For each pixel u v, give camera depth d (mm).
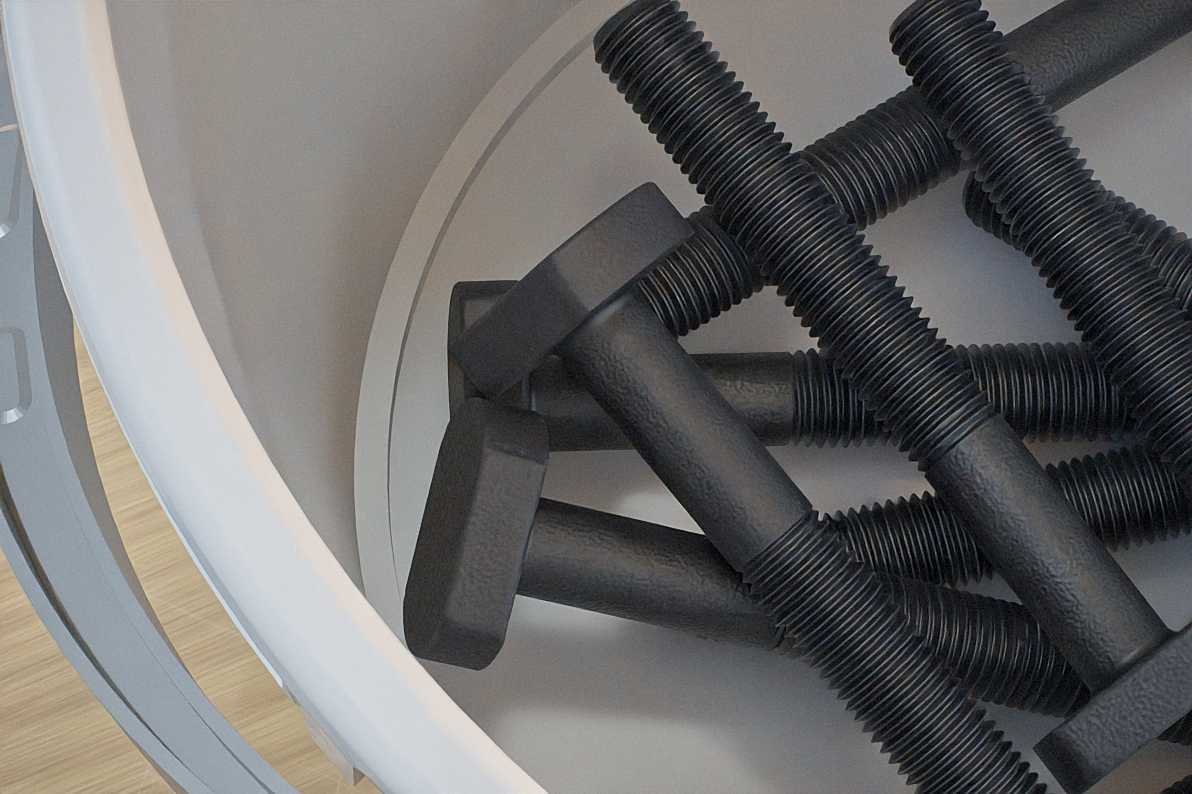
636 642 556
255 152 445
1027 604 522
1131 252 534
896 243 578
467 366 514
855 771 552
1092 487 546
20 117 324
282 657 309
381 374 562
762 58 587
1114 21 563
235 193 427
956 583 550
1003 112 537
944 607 532
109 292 317
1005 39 562
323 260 510
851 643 509
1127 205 559
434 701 308
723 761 552
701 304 542
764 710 554
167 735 328
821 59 587
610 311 510
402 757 306
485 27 556
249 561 310
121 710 326
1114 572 519
